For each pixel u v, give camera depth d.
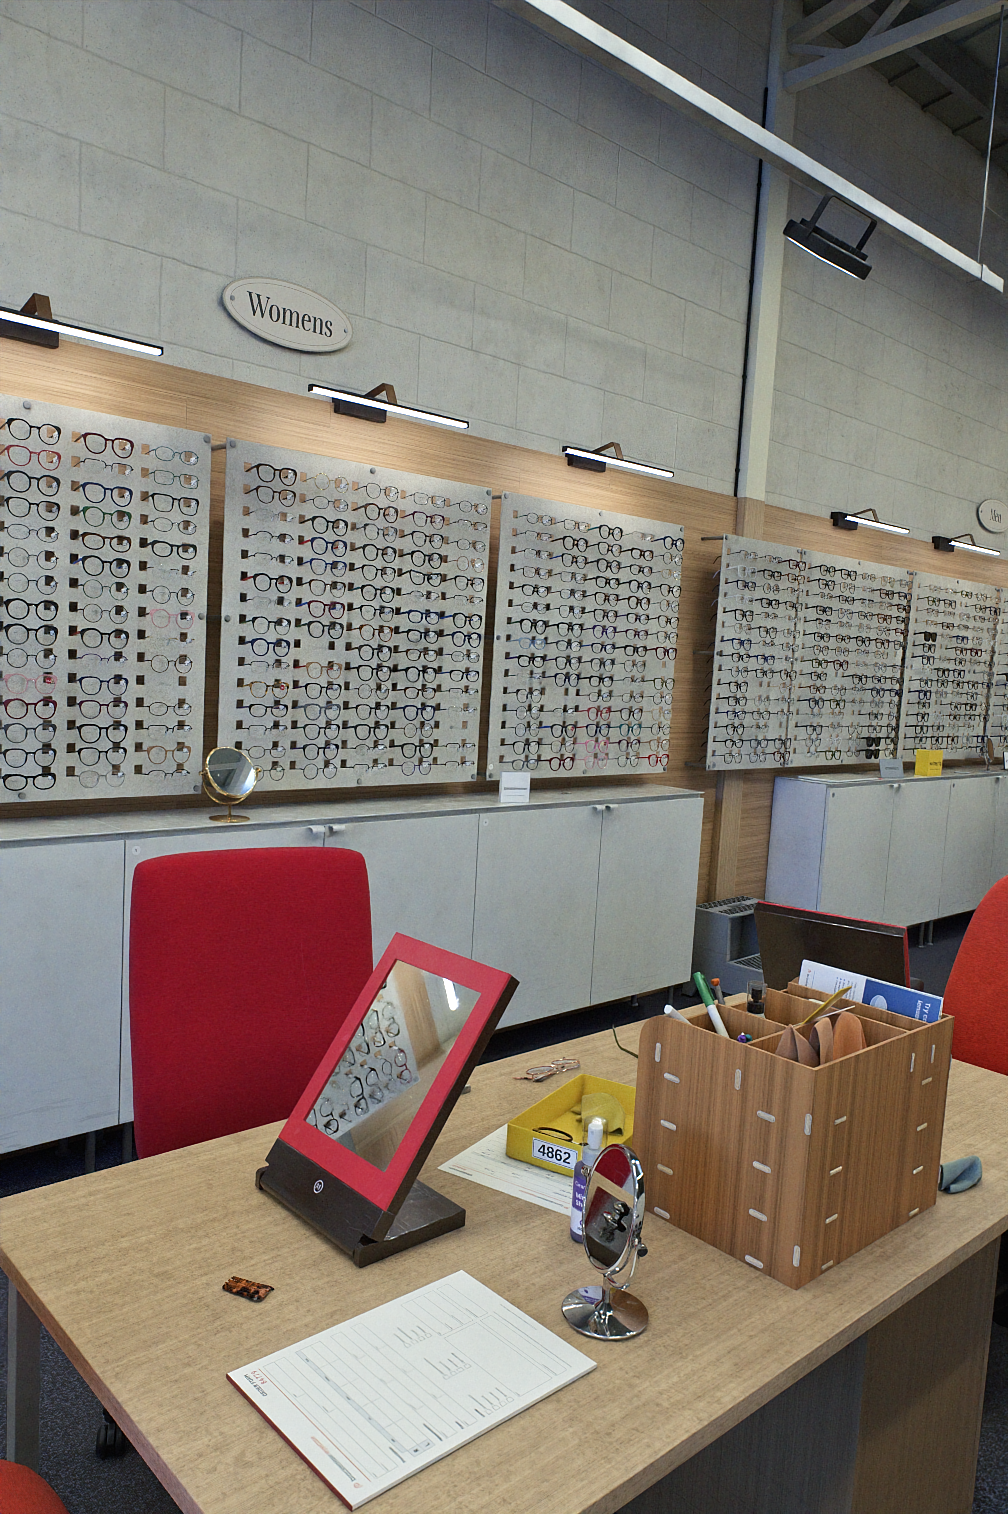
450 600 3.642
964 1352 1.729
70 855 2.697
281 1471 0.937
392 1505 0.906
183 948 1.958
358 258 3.420
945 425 6.003
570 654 4.050
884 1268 1.312
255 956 2.038
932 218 5.672
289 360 3.300
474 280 3.733
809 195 4.944
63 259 2.835
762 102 4.650
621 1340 1.144
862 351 5.374
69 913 2.712
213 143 3.068
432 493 3.542
